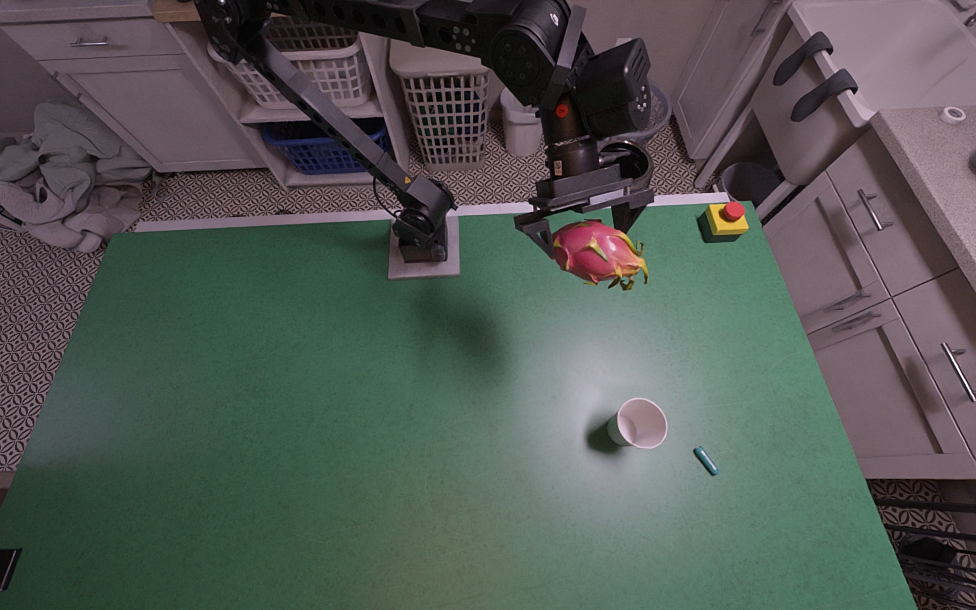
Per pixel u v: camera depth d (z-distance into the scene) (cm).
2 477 143.3
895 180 103.7
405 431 73.2
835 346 124.6
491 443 72.1
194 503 69.0
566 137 41.7
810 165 134.2
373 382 77.2
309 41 178.6
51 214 189.2
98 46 147.7
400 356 79.2
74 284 192.3
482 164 214.9
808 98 126.8
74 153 186.4
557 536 65.8
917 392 100.7
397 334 81.2
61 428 74.7
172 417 75.2
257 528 67.2
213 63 154.9
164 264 89.2
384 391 76.4
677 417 73.3
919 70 138.1
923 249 97.9
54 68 154.6
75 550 66.4
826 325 126.7
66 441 73.7
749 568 63.4
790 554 64.1
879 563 63.4
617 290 84.3
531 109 212.7
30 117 216.7
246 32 56.8
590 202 43.5
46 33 142.8
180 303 85.1
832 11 134.5
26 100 207.3
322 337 81.2
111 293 86.5
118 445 73.2
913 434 102.9
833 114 121.7
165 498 69.4
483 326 81.5
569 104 40.5
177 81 162.5
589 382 76.3
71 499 69.6
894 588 62.0
